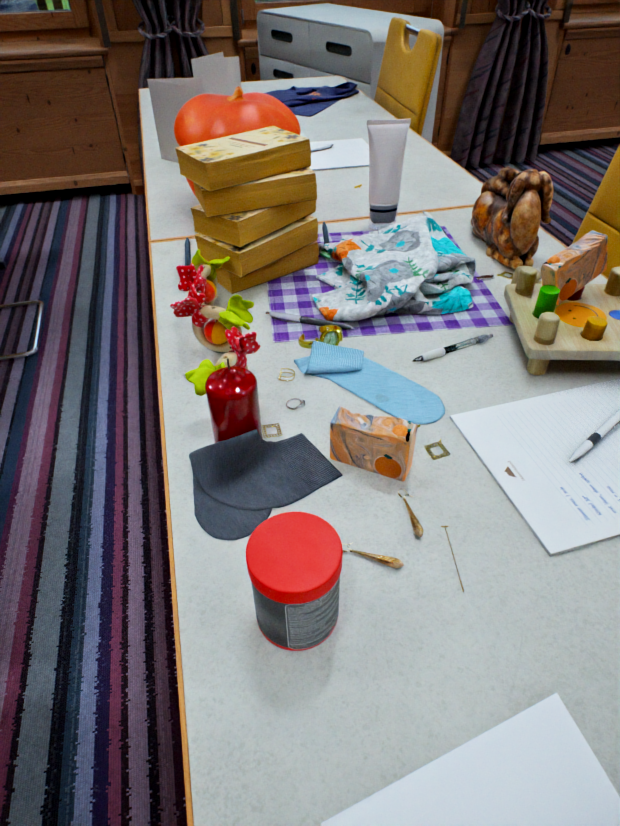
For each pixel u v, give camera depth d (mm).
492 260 1016
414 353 806
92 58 2813
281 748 428
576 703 450
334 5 2662
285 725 440
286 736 434
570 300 812
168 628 1290
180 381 764
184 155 853
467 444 668
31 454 1710
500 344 821
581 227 1137
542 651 481
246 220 856
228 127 1034
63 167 3105
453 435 680
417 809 310
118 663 1231
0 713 1156
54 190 3343
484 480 626
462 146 3415
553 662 474
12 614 1320
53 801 1041
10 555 1441
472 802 315
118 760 1090
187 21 2710
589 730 435
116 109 2988
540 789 322
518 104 3314
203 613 511
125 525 1508
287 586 422
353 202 1225
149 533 1488
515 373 769
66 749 1105
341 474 632
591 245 759
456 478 629
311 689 460
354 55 2224
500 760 328
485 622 502
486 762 327
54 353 2102
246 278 933
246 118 1034
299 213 937
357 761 421
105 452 1713
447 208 1197
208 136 1047
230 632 497
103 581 1382
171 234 1113
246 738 433
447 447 665
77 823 1015
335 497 610
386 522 585
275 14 2503
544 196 929
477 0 3063
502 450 653
